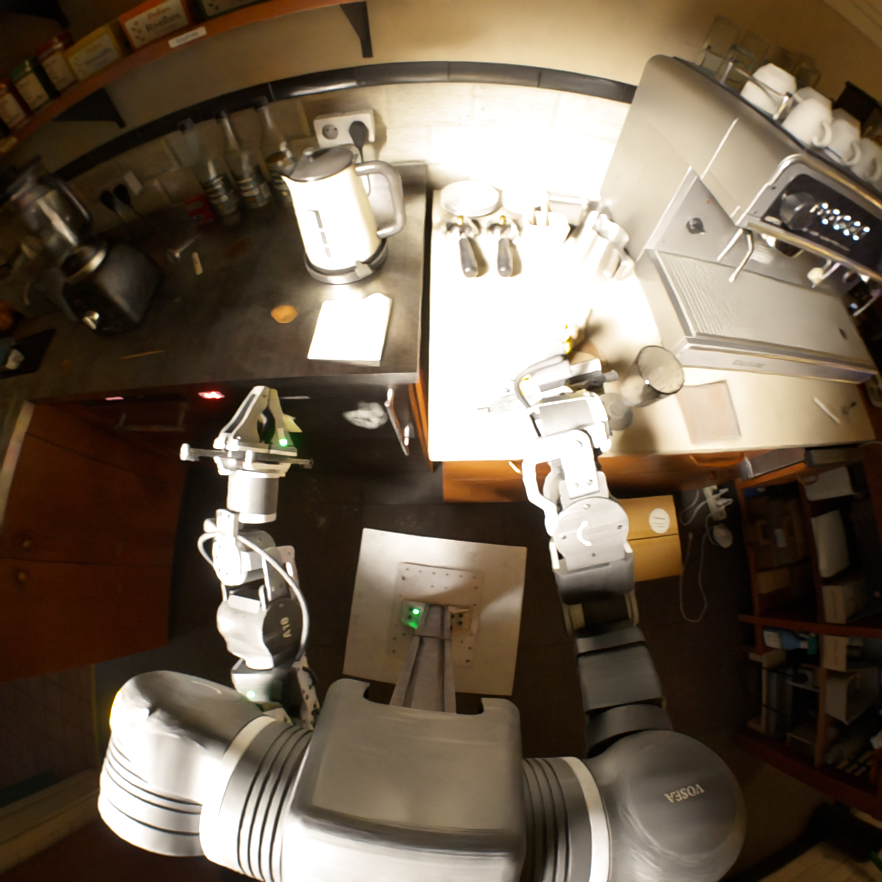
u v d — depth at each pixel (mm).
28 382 549
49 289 496
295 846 69
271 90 482
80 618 642
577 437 235
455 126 612
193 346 562
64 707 863
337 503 1340
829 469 628
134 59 236
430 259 1022
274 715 222
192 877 502
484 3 354
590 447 235
